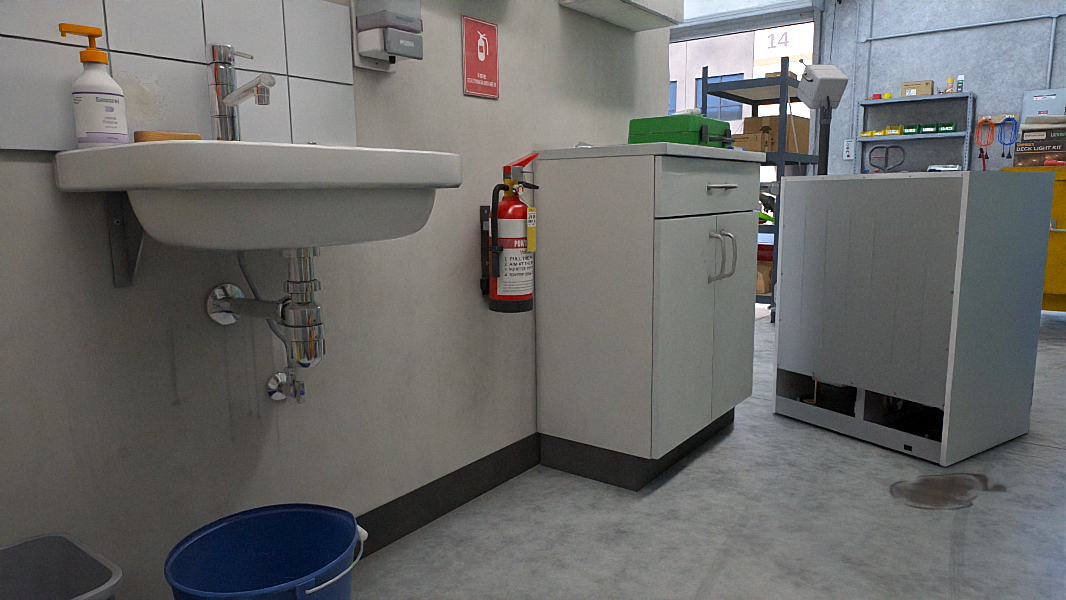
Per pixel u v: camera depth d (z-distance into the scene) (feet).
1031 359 7.079
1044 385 9.024
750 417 7.913
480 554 4.993
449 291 5.455
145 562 3.731
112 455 3.552
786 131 14.245
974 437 6.623
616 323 5.879
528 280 5.533
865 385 6.989
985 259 6.305
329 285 4.539
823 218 7.211
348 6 4.478
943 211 6.184
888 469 6.402
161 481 3.764
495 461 6.091
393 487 5.146
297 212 2.943
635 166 5.574
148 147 2.590
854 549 4.993
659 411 5.781
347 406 4.740
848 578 4.623
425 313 5.264
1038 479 6.141
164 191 2.755
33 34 3.107
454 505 5.701
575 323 6.132
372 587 4.592
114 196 3.444
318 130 4.336
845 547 5.023
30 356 3.227
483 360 5.858
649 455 5.860
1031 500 5.733
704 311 6.371
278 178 2.767
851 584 4.553
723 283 6.688
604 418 6.084
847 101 28.975
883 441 6.879
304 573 3.923
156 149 2.575
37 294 3.229
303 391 4.144
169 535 3.824
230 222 2.790
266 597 3.091
